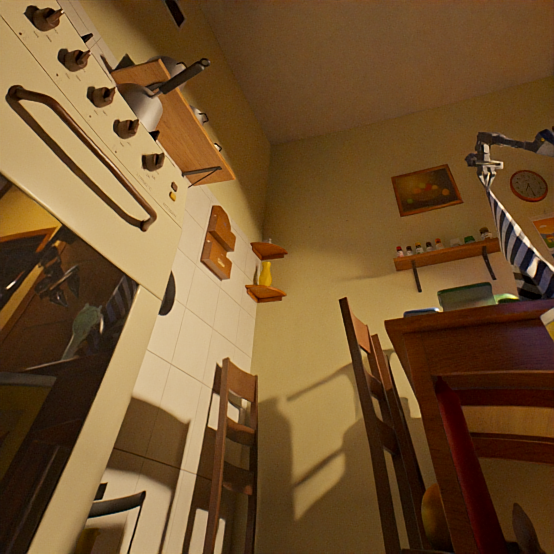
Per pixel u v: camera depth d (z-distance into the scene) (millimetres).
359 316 1896
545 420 1059
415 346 897
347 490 1427
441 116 3057
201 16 2608
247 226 2359
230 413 1571
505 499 1330
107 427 382
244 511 1478
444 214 2276
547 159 2348
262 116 3215
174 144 1669
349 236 2362
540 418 1052
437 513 846
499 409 1030
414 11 2660
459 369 839
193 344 1441
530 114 2731
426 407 804
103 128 505
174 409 1259
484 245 1904
